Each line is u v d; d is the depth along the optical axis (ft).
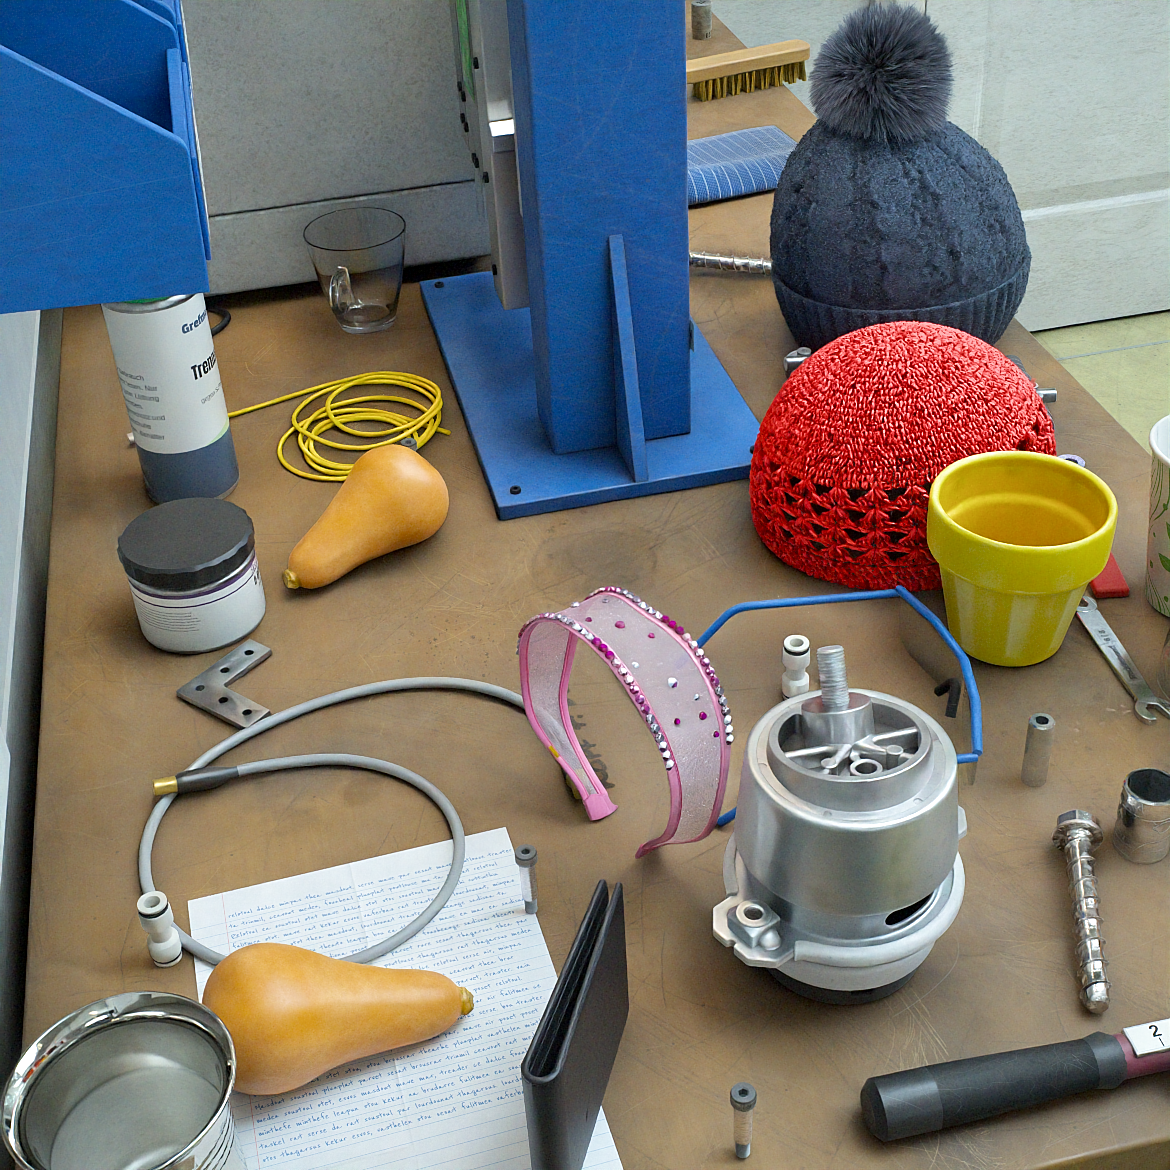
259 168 4.350
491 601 3.413
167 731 3.132
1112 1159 2.311
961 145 3.884
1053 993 2.526
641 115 3.360
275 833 2.895
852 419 3.250
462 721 3.112
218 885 2.801
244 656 3.279
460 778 2.985
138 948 2.696
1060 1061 2.330
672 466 3.724
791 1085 2.416
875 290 3.889
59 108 1.359
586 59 3.268
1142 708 3.020
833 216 3.823
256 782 3.004
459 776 2.989
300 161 4.364
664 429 3.807
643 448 3.654
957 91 9.263
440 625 3.356
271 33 4.160
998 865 2.745
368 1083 2.454
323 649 3.312
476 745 3.055
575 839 2.845
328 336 4.409
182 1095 2.243
